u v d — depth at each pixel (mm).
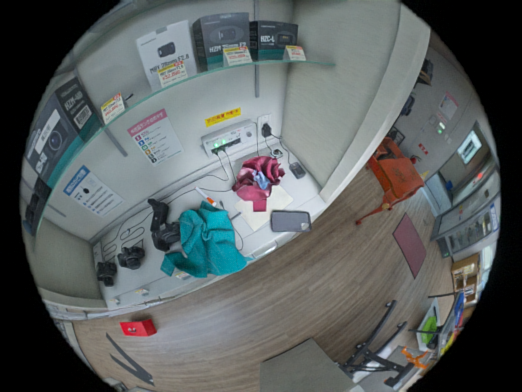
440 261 1059
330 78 320
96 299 296
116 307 346
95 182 331
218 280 1257
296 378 446
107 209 455
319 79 356
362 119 315
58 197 183
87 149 233
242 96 469
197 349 867
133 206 566
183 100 367
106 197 415
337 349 840
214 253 511
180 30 117
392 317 894
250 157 738
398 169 999
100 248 469
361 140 322
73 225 313
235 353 884
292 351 838
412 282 1057
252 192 566
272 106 575
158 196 617
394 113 222
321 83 361
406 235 1379
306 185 662
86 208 350
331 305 1114
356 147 349
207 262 501
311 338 919
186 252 515
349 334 916
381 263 1264
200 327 1008
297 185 662
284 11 197
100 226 476
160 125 386
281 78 465
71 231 311
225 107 475
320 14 155
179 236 509
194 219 536
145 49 111
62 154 93
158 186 587
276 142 783
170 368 639
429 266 1090
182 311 1073
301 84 435
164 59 156
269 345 940
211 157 594
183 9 103
